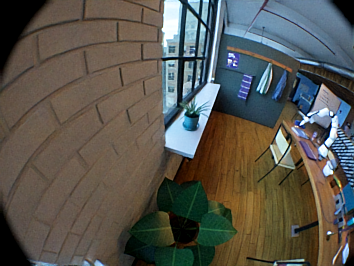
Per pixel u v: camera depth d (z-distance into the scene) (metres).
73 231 0.156
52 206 0.106
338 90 1.609
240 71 2.080
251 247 0.787
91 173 0.254
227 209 0.744
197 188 0.552
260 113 2.529
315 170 0.721
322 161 0.821
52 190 0.117
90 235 0.220
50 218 0.087
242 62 1.928
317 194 0.516
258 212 1.115
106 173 0.326
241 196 1.300
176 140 0.834
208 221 0.461
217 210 0.675
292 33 1.468
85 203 0.229
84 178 0.228
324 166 0.755
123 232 0.447
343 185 1.019
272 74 1.814
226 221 0.450
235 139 2.149
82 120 0.197
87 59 0.146
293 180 1.442
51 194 0.112
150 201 0.778
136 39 0.249
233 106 2.697
